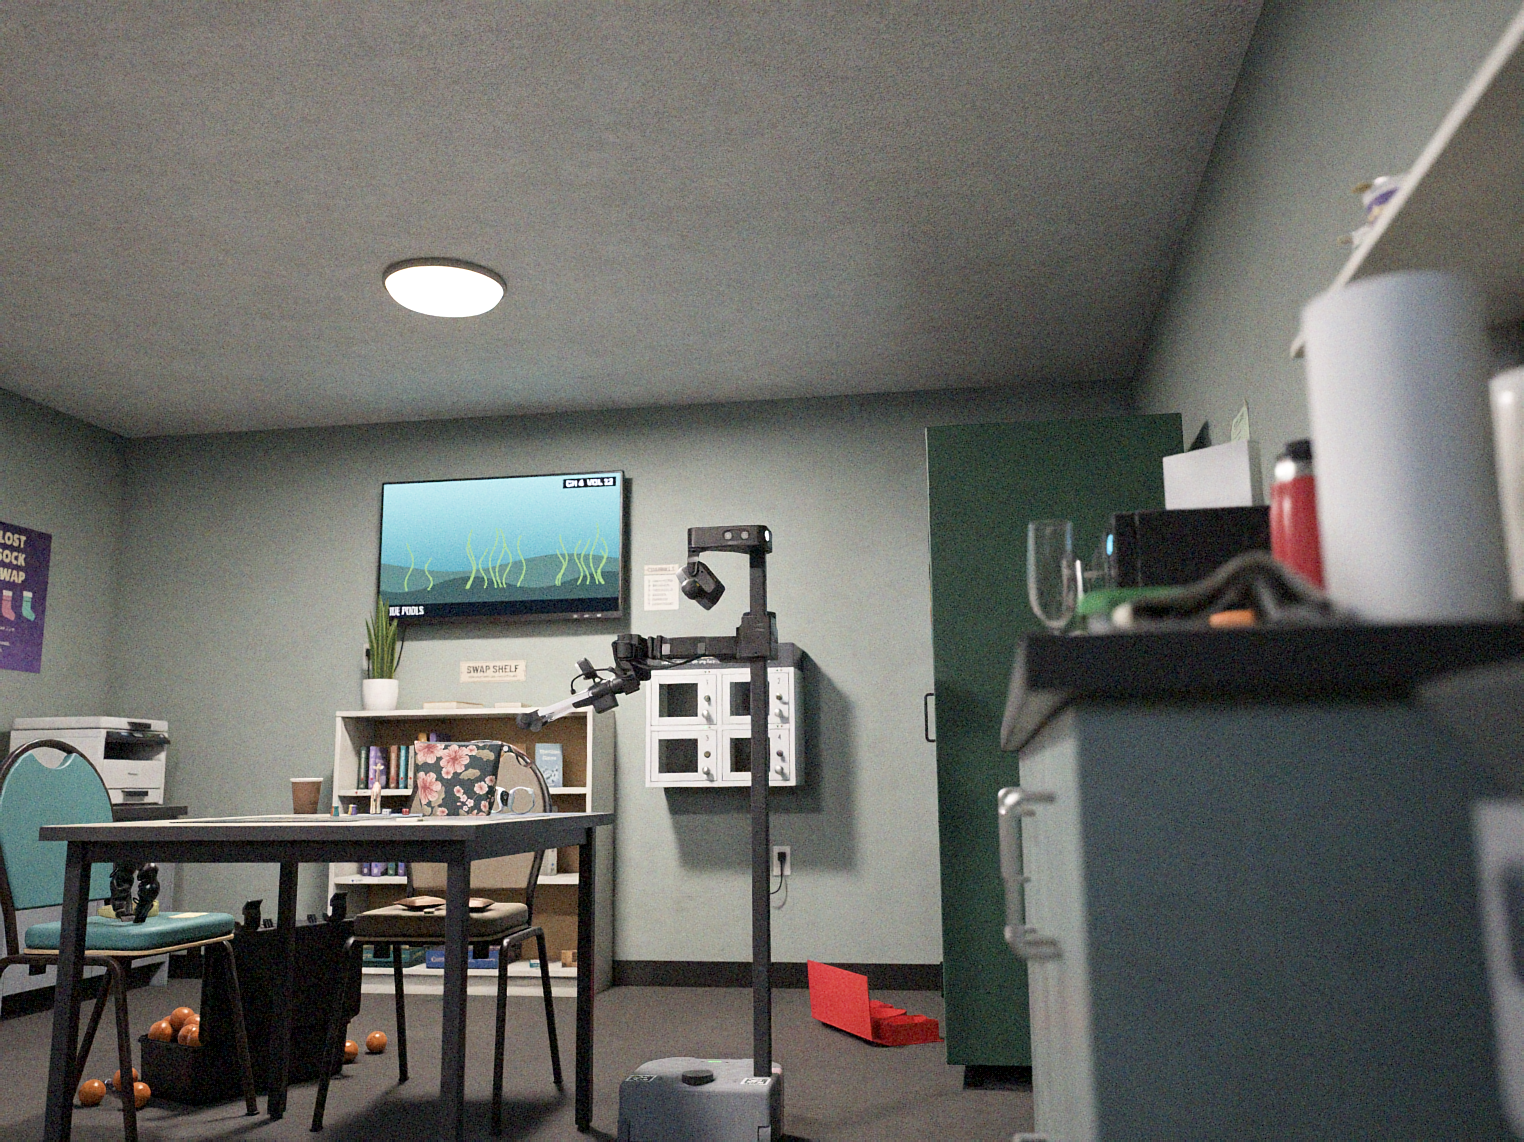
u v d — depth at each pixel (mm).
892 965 5102
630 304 4470
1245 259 3053
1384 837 776
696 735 5108
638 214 3766
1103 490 3640
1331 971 768
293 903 3292
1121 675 798
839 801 5249
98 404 5564
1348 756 787
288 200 3654
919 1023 4061
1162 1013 780
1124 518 1856
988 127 3286
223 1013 3361
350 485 5859
